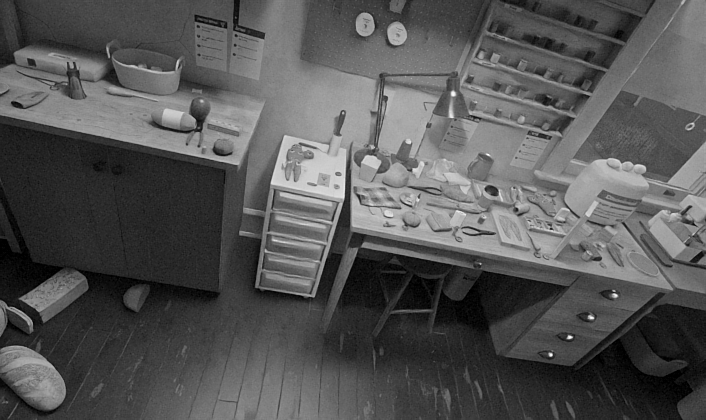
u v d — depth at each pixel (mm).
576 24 1499
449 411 1764
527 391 1952
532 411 1875
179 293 1851
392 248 1487
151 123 1359
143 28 1545
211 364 1642
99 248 1633
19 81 1342
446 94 1373
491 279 2252
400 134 1856
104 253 1650
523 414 1850
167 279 1759
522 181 2033
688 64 1642
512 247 1539
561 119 1799
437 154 1927
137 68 1424
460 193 1695
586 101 1689
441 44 1569
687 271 1764
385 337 1972
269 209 1609
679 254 1762
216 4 1491
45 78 1396
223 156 1325
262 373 1671
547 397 1956
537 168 1981
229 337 1753
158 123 1341
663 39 1577
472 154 1928
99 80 1479
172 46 1590
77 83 1328
